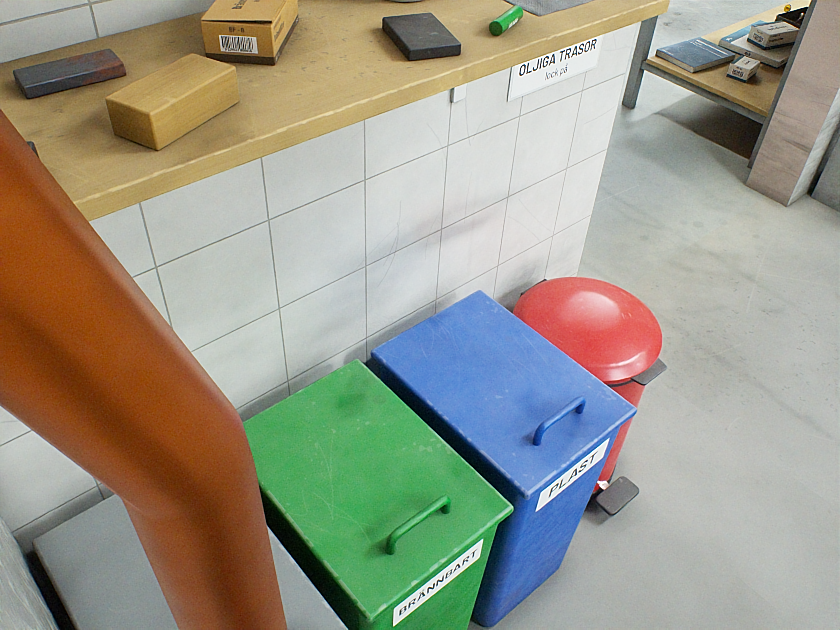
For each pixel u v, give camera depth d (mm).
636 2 775
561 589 1366
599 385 1103
